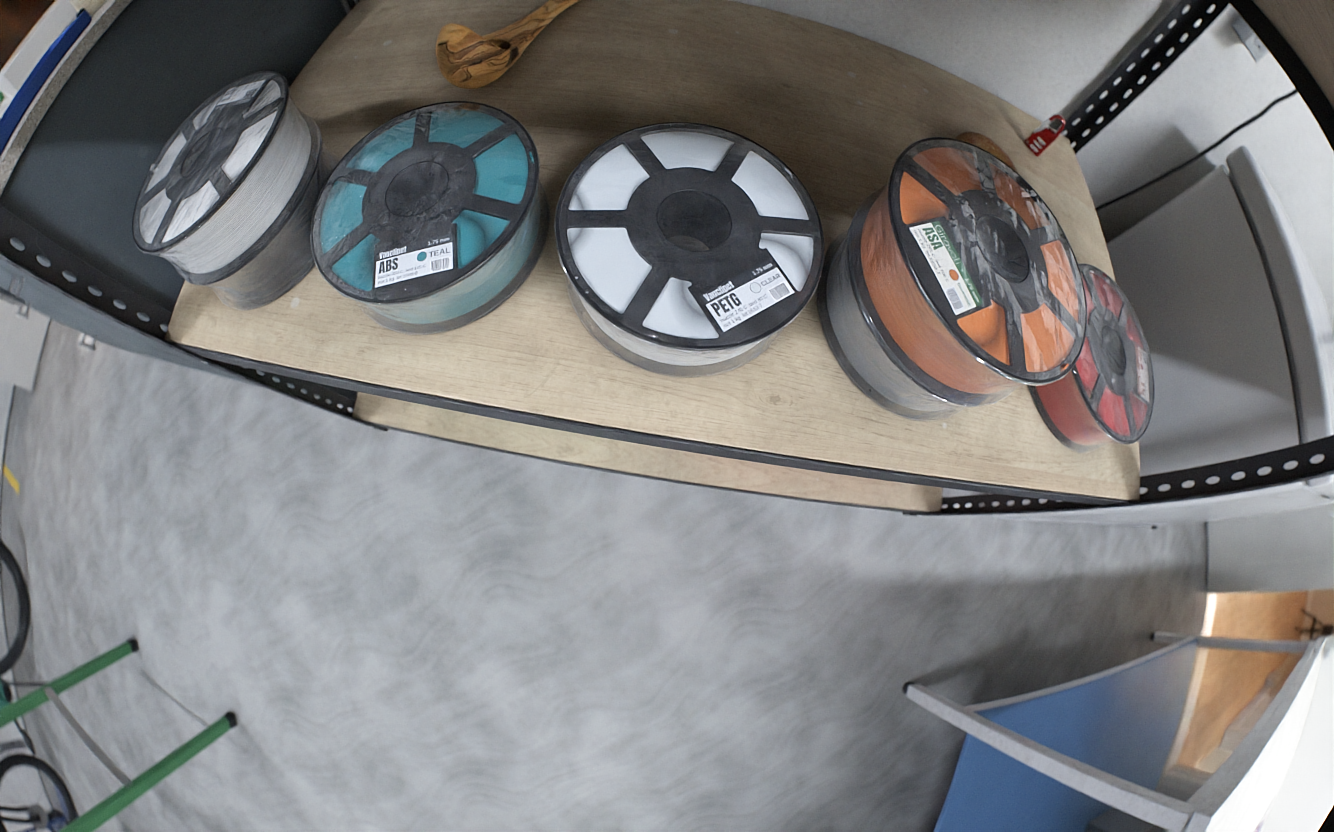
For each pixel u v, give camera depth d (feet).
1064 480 1.194
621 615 2.752
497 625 2.676
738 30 1.532
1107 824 1.527
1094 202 2.038
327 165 1.125
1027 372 0.782
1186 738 2.443
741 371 1.192
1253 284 0.851
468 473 2.883
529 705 2.566
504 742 2.485
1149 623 2.881
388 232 0.987
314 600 2.579
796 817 2.445
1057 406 1.169
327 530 2.706
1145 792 0.661
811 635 2.788
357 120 1.321
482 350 1.158
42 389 2.513
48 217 0.493
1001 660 2.782
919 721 2.654
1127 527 3.115
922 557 2.949
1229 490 0.719
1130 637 2.842
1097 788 0.902
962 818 1.814
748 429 1.159
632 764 2.512
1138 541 3.089
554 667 2.642
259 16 1.091
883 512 3.007
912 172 0.871
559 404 1.141
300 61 1.483
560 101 1.369
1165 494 1.078
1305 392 0.549
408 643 2.589
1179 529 3.162
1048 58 1.326
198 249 0.808
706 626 2.768
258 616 2.486
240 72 1.155
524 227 1.092
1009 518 2.852
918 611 2.856
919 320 0.874
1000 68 1.525
